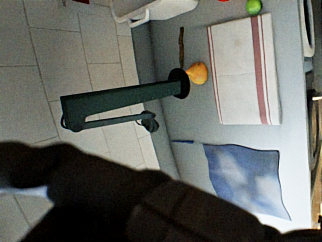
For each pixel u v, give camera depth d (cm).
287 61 49.5
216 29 52.4
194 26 55.3
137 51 56.4
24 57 30.6
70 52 38.7
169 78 61.3
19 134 29.5
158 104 64.9
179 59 57.4
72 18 38.9
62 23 36.9
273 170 56.7
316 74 137.7
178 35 57.7
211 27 52.8
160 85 51.5
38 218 30.8
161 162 64.0
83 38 41.5
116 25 50.3
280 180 57.4
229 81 54.6
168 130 67.8
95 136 43.9
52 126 34.8
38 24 32.6
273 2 47.4
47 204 32.5
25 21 30.6
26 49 30.9
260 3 45.3
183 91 60.4
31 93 31.6
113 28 49.4
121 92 39.5
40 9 32.8
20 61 30.0
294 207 58.3
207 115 60.2
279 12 47.5
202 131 62.3
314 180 94.9
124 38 53.1
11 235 26.9
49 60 34.7
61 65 36.9
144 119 51.1
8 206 27.1
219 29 52.1
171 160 68.9
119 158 50.0
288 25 47.6
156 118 63.7
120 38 51.8
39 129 32.6
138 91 44.3
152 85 48.6
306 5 99.0
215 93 57.0
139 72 57.3
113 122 39.2
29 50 31.3
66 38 37.8
